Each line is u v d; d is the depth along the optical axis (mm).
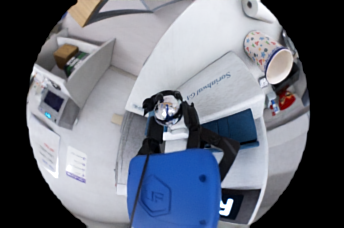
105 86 981
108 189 542
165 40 140
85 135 648
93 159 611
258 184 52
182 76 231
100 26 466
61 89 303
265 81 143
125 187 347
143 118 614
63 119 349
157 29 651
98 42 677
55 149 272
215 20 79
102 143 757
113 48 830
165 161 60
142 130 578
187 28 110
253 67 134
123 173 388
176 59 183
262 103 72
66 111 386
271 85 145
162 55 176
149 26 613
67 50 329
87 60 447
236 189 86
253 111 95
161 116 107
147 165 67
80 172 420
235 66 111
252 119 80
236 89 104
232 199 75
